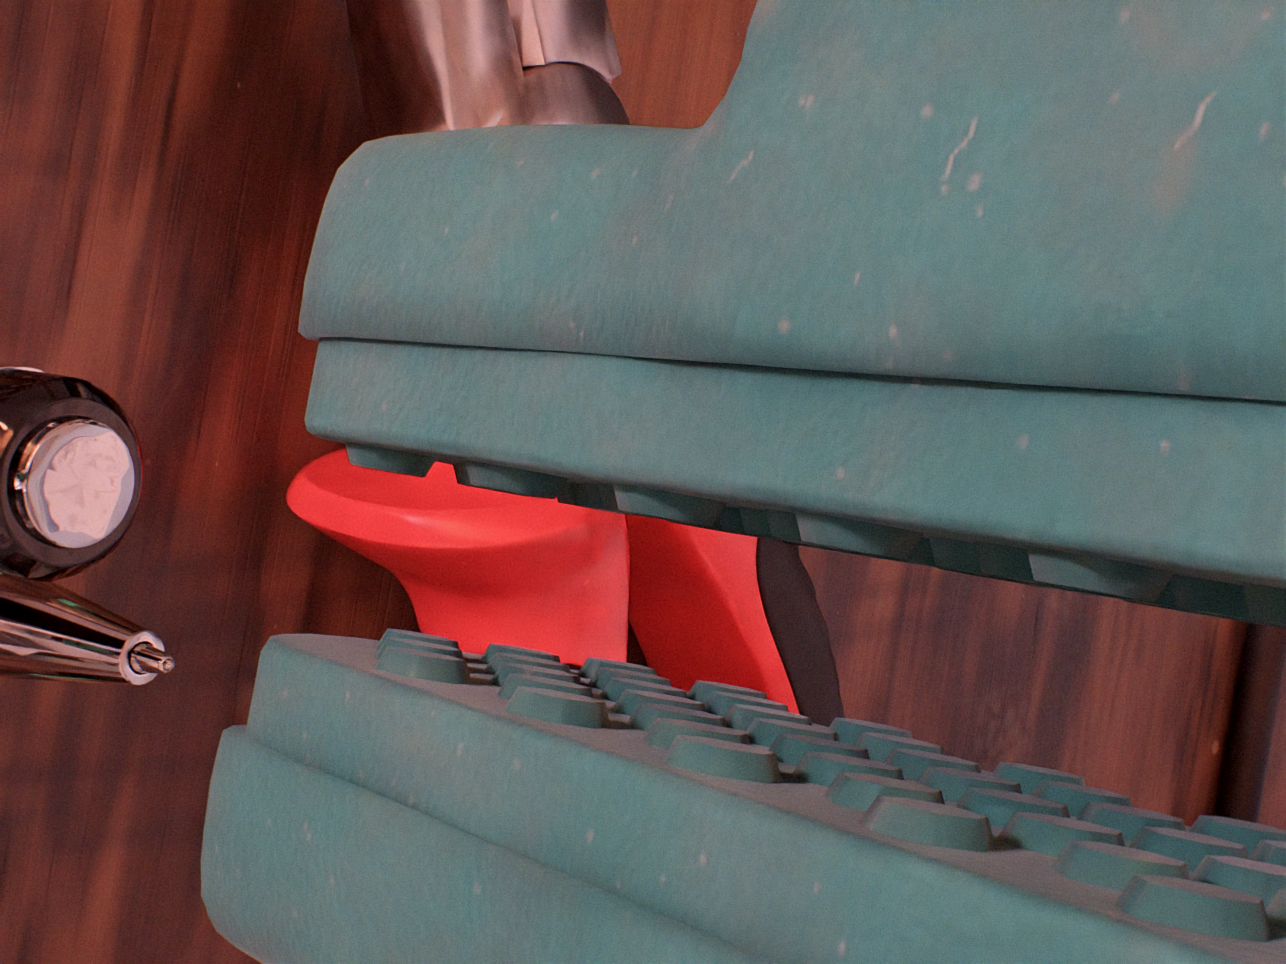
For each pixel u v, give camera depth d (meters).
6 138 0.233
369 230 0.077
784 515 0.063
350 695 0.074
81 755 0.248
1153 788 0.419
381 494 0.248
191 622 0.257
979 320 0.051
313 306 0.080
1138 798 0.415
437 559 0.244
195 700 0.258
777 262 0.058
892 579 0.352
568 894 0.061
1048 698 0.389
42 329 0.239
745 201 0.059
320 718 0.076
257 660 0.264
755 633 0.287
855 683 0.349
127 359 0.247
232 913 0.079
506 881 0.065
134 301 0.246
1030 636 0.383
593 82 0.254
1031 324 0.050
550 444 0.067
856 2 0.057
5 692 0.240
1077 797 0.068
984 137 0.052
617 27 0.295
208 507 0.257
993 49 0.053
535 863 0.064
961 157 0.053
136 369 0.248
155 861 0.257
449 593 0.256
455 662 0.076
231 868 0.078
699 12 0.306
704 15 0.307
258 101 0.255
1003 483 0.051
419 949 0.068
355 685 0.074
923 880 0.051
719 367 0.061
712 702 0.083
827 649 0.299
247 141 0.255
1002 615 0.376
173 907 0.260
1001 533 0.051
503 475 0.072
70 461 0.143
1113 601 0.401
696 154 0.062
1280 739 0.453
